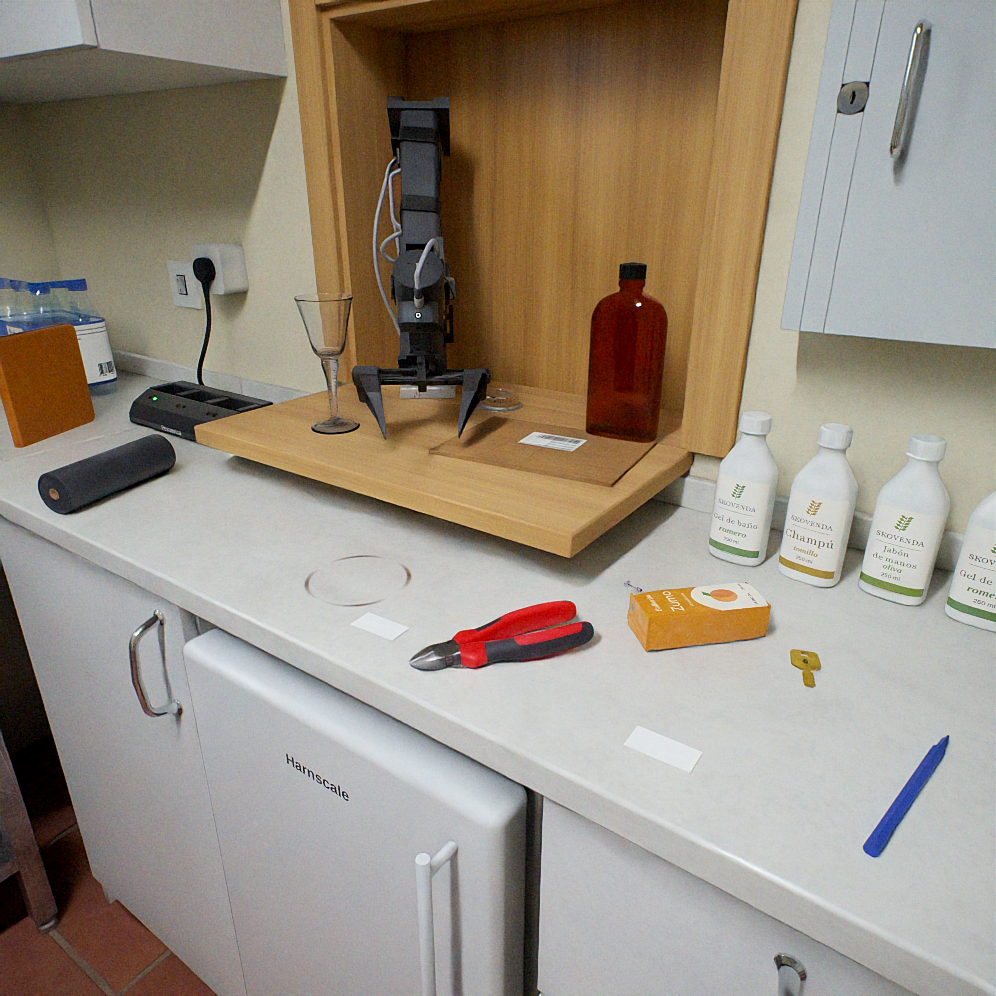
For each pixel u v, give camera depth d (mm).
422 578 765
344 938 795
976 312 642
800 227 700
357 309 1188
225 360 1425
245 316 1347
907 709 574
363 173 1136
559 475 829
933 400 749
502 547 830
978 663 630
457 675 613
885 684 603
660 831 476
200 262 1264
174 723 938
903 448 778
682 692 592
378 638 664
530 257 1141
